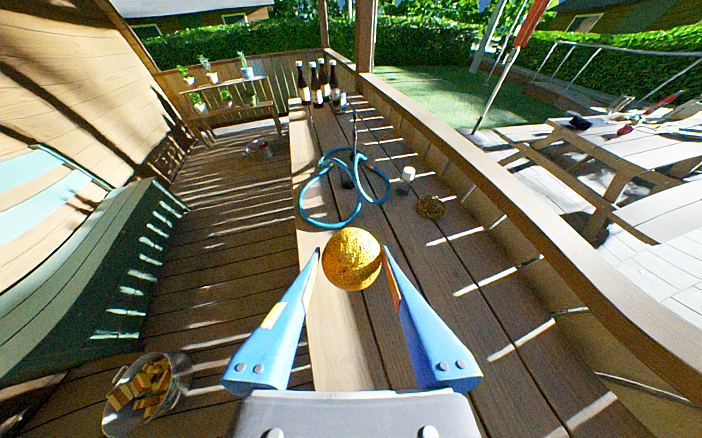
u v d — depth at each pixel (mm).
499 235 439
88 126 1095
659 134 1128
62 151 943
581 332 279
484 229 485
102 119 1193
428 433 51
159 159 1741
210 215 1552
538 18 1283
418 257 394
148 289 1015
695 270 1128
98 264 768
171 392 675
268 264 1255
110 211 1011
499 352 272
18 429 687
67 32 1082
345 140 727
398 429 53
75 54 1092
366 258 174
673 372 183
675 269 1132
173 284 1139
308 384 826
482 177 420
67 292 672
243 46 4349
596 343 259
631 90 3530
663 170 2021
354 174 431
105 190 1152
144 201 1129
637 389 225
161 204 1277
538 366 253
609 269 251
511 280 353
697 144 1004
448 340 89
